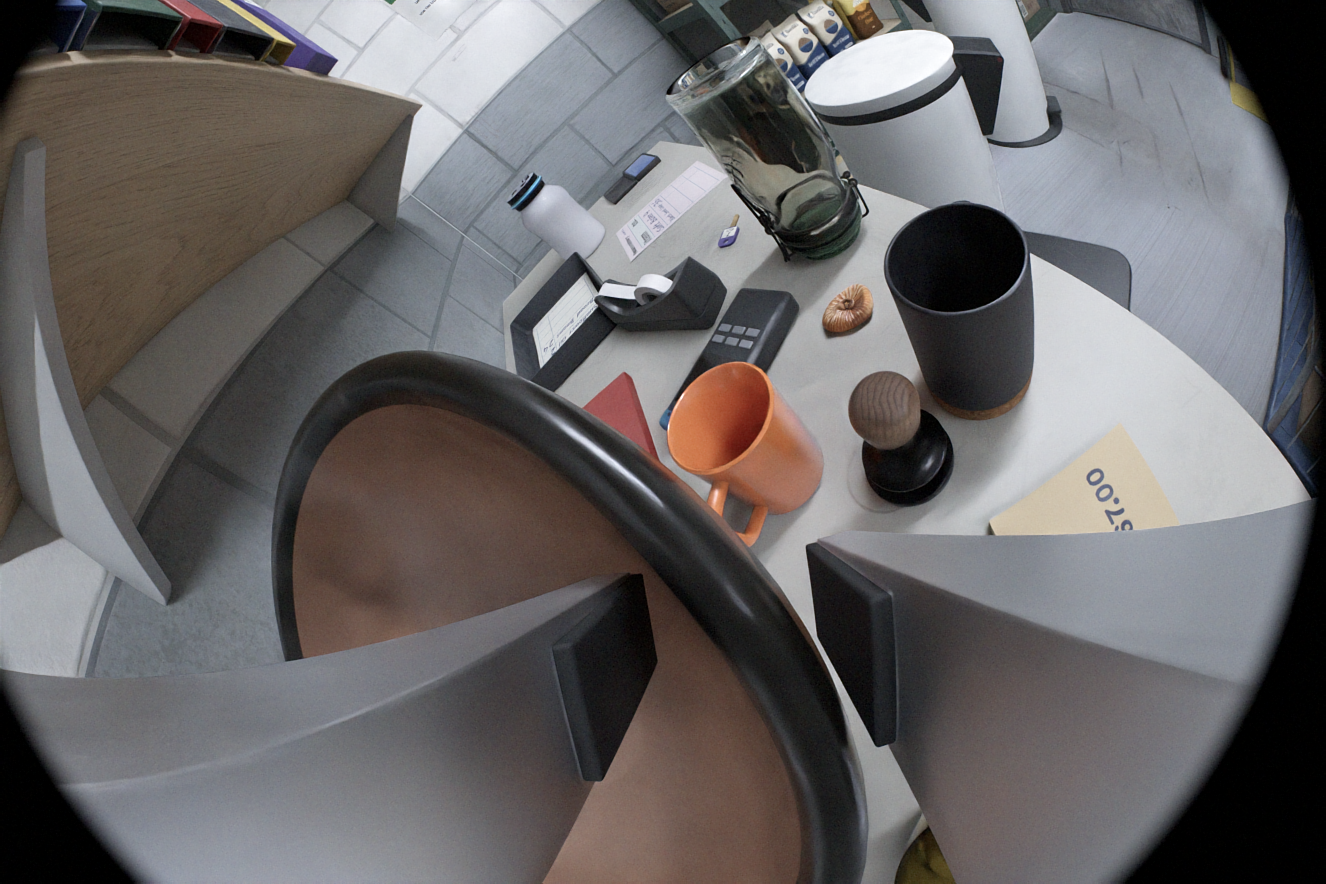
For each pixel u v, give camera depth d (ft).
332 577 0.317
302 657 0.290
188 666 0.452
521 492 0.258
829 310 1.165
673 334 1.702
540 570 0.281
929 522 0.750
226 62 0.440
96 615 0.313
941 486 0.731
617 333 2.003
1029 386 0.696
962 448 0.766
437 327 2.479
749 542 0.890
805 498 0.965
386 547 0.327
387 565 0.332
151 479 0.623
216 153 0.642
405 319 2.240
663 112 4.144
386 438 0.258
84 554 0.352
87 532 0.337
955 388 0.708
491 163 4.017
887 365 0.999
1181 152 1.323
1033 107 2.691
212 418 0.897
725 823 0.171
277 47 0.668
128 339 0.636
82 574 0.324
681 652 0.214
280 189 1.260
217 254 1.024
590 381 1.950
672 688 0.223
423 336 2.264
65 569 0.285
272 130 0.859
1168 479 0.367
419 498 0.305
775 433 0.817
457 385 0.166
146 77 0.243
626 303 1.810
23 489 0.221
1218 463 0.264
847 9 2.909
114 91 0.189
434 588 0.330
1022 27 2.076
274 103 0.753
